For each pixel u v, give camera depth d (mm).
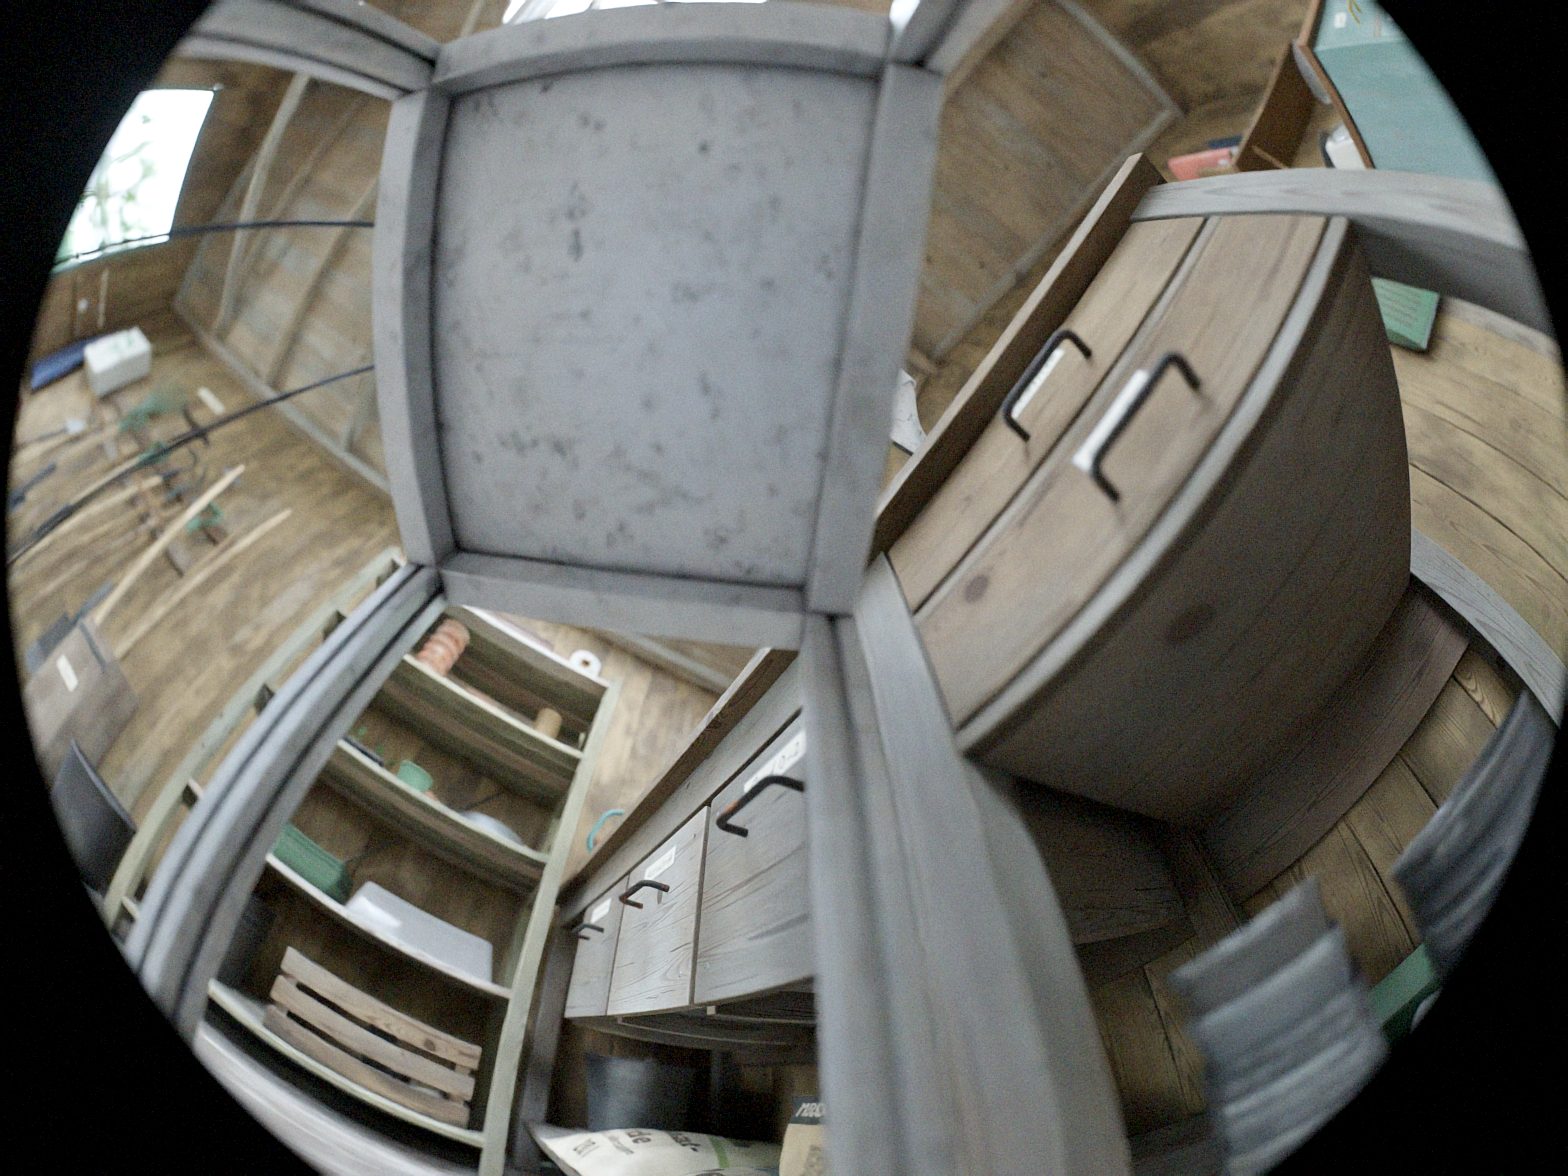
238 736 672
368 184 1448
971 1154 80
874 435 308
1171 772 329
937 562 418
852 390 294
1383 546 228
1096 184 1484
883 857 193
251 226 116
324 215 1442
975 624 332
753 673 599
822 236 282
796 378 326
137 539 573
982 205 1760
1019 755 286
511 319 295
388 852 839
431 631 1347
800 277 295
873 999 131
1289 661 278
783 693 564
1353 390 166
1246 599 237
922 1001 128
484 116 216
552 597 358
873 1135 75
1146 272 307
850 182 264
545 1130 365
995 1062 118
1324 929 65
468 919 854
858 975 140
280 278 1419
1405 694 223
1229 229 220
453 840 868
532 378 316
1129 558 239
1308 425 180
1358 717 283
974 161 1620
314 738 189
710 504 368
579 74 212
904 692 360
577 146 240
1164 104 1074
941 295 2129
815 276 294
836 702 287
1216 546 216
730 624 372
